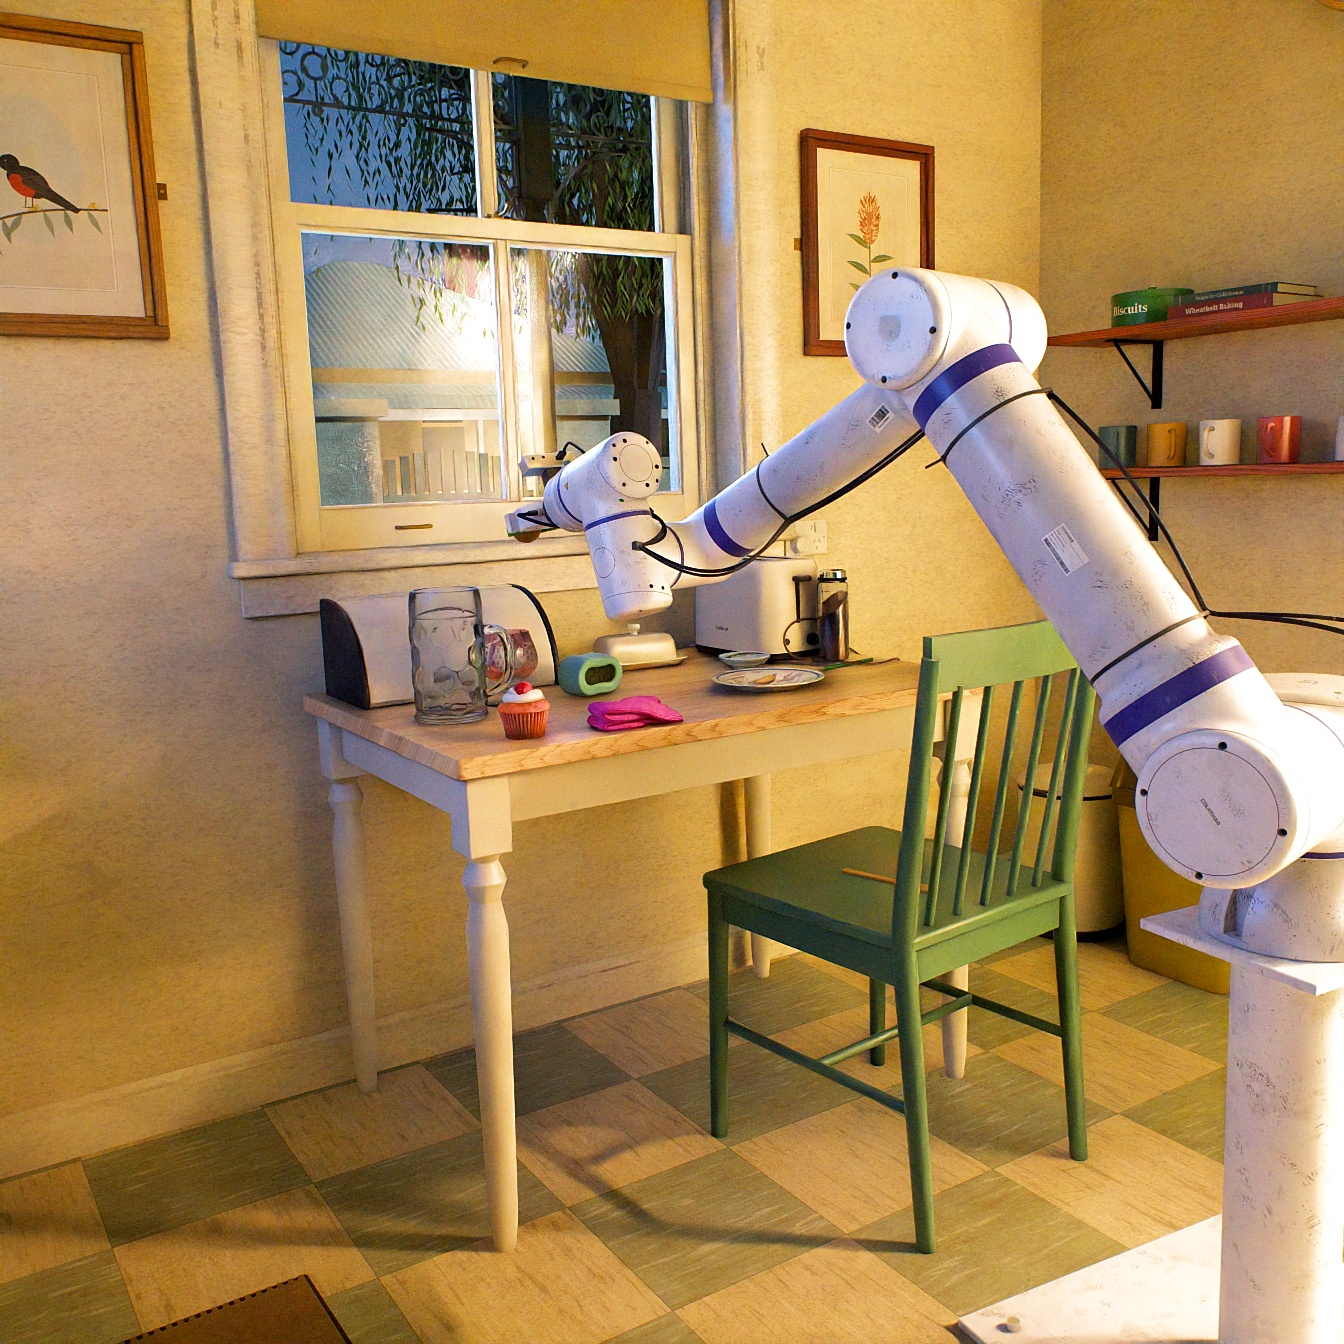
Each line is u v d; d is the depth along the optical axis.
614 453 1.775
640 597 1.800
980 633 1.722
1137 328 2.705
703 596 2.566
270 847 2.285
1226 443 2.638
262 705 2.250
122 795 2.141
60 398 2.025
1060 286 3.106
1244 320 2.506
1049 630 1.809
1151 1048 2.416
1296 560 2.675
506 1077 1.805
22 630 2.033
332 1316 1.703
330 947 2.366
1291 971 1.333
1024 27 3.038
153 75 2.045
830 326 2.811
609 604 1.819
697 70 2.629
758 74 2.639
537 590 2.498
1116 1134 2.112
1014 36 3.025
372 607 2.167
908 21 2.850
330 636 2.180
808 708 1.993
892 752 3.070
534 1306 1.725
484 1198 1.988
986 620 3.191
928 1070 2.358
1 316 1.952
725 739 1.963
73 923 2.122
